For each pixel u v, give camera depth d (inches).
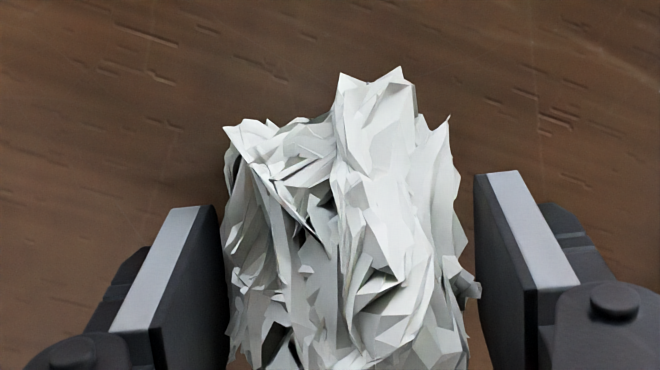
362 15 5.22
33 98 4.92
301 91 5.24
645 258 5.99
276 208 4.26
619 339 2.84
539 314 3.35
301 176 4.31
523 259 3.56
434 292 4.15
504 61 5.48
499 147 5.59
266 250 4.45
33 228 5.07
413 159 4.53
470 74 5.45
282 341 4.61
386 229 3.80
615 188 5.83
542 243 3.68
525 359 3.42
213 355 4.44
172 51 5.03
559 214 4.33
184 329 3.83
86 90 4.98
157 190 5.18
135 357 3.47
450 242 4.45
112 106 5.02
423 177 4.44
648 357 2.72
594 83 5.64
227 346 4.86
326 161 4.34
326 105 5.29
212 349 4.43
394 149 4.37
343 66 5.26
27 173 5.00
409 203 4.36
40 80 4.91
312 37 5.19
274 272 4.39
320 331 4.17
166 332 3.51
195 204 5.25
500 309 4.00
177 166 5.18
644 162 5.84
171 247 4.17
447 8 5.33
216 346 4.54
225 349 4.79
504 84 5.51
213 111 5.15
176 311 3.71
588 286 3.20
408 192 4.43
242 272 4.46
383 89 4.67
